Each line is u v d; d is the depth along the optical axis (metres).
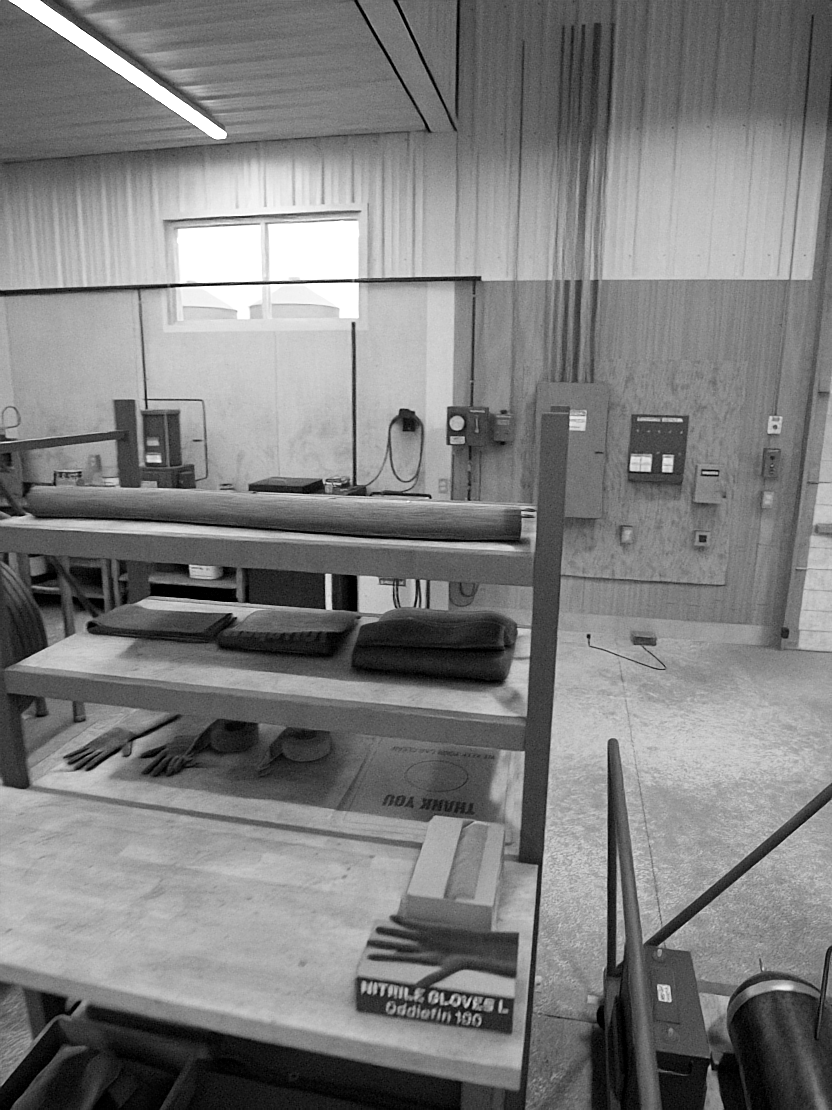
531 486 5.340
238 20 3.376
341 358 5.429
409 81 4.090
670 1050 1.564
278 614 1.970
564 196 4.885
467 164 4.963
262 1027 1.071
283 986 1.132
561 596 5.498
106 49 3.543
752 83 4.490
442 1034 1.049
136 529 1.521
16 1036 1.995
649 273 4.887
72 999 1.958
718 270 4.796
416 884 1.219
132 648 1.773
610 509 5.261
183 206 5.424
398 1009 1.073
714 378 4.920
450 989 1.049
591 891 2.662
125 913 1.284
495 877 1.239
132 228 5.545
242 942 1.223
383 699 1.506
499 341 5.171
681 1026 1.626
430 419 5.398
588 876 2.746
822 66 4.400
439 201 5.038
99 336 5.785
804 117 4.455
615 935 2.012
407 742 1.981
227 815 1.631
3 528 1.540
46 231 5.696
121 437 2.045
